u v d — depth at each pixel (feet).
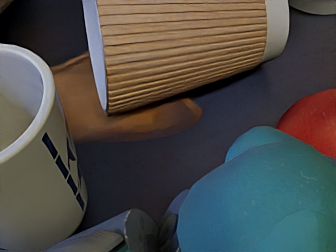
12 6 1.378
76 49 1.173
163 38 0.799
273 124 0.876
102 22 0.776
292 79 0.951
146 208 0.799
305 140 0.626
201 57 0.831
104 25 0.779
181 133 0.912
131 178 0.855
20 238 0.669
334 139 0.599
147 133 0.930
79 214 0.744
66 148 0.668
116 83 0.808
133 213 0.250
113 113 0.880
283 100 0.915
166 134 0.918
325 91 0.685
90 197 0.840
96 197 0.838
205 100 0.964
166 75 0.829
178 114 0.951
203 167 0.840
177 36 0.805
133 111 0.980
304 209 0.165
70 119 0.998
